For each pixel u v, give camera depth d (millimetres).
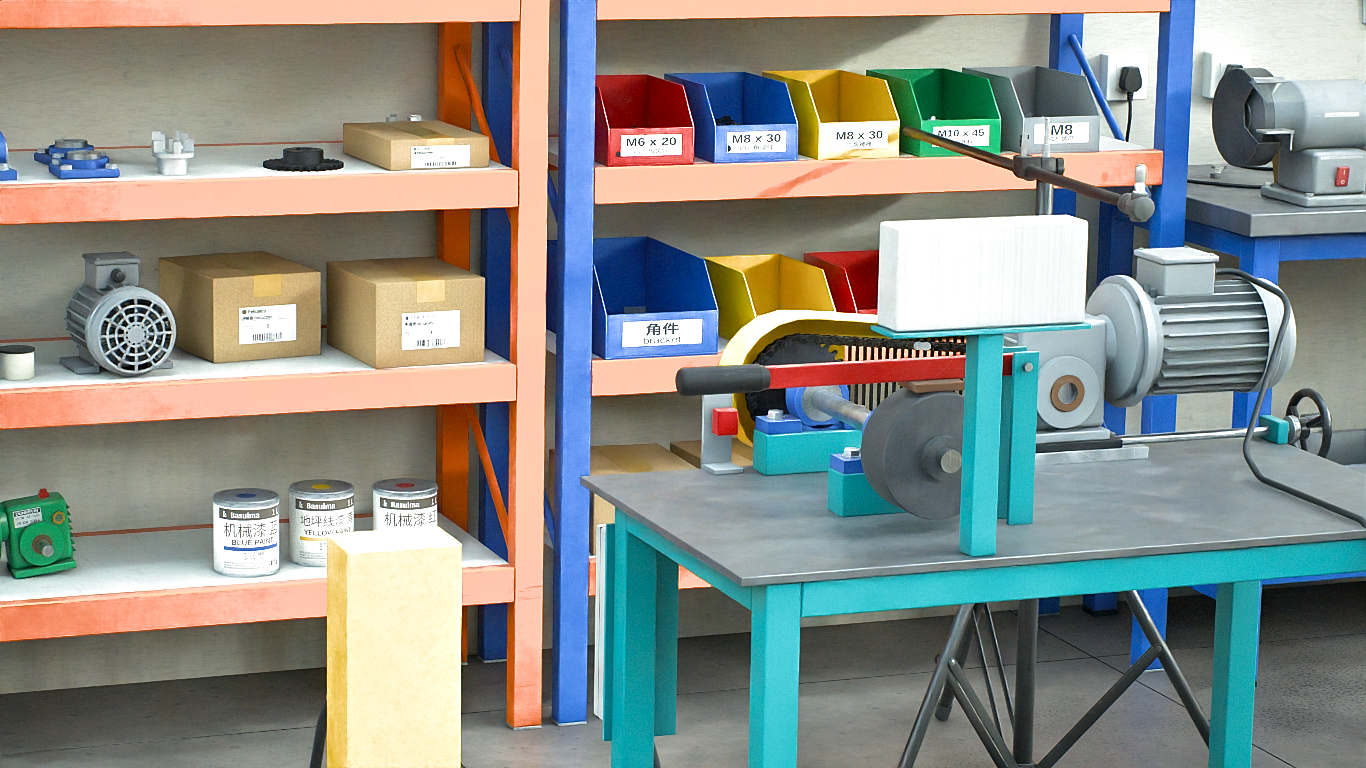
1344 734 5830
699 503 3875
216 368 5567
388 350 5590
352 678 3444
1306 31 6600
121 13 5301
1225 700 4294
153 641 5998
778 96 5825
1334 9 6613
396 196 5514
